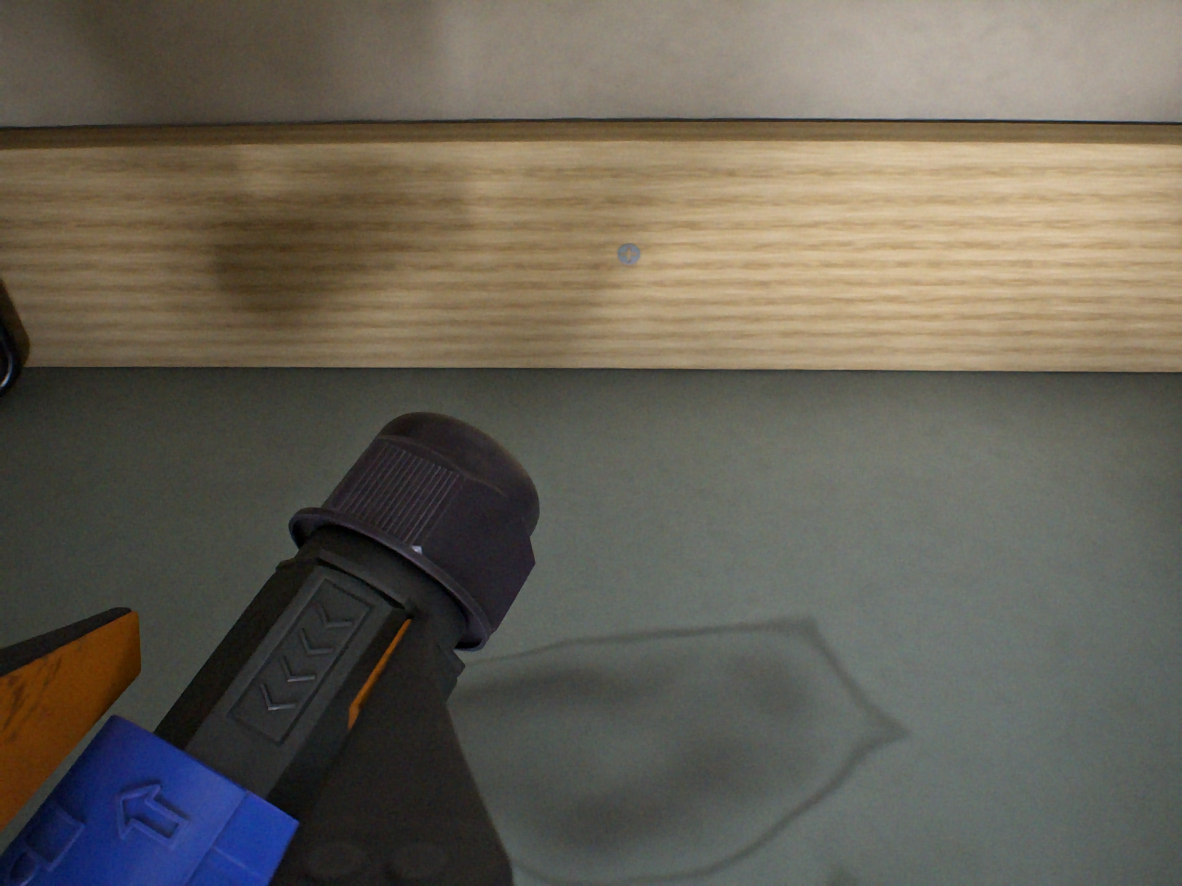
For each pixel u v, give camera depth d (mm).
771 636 246
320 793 80
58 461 306
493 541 162
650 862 199
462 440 163
